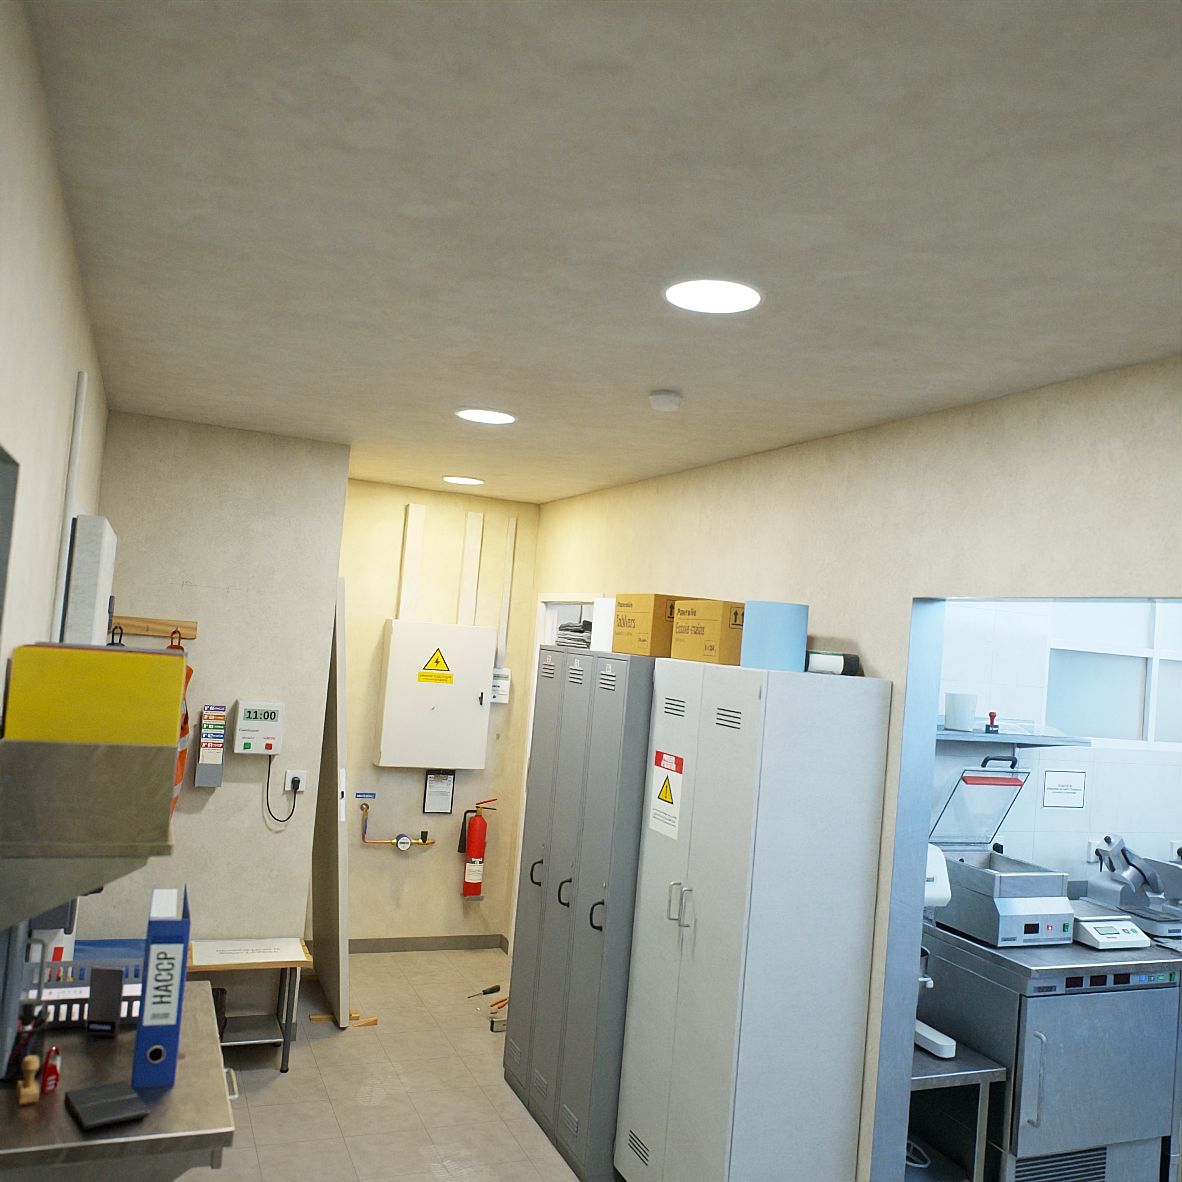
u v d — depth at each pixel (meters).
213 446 4.420
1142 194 1.603
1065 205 1.663
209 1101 1.978
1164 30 1.196
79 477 3.083
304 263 2.256
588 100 1.464
